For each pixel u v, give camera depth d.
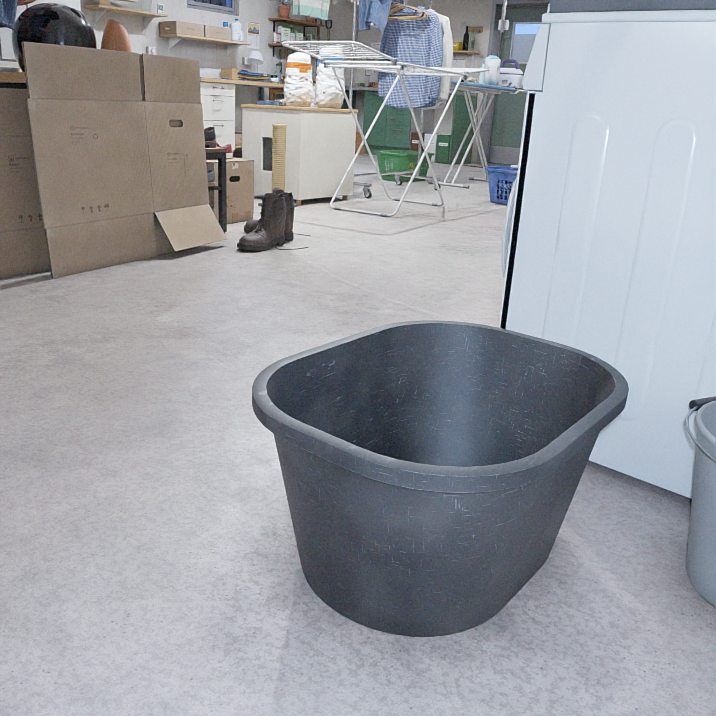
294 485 0.878
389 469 0.726
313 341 1.965
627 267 1.198
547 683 0.817
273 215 3.162
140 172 2.744
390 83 5.518
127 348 1.830
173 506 1.136
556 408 1.139
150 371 1.687
